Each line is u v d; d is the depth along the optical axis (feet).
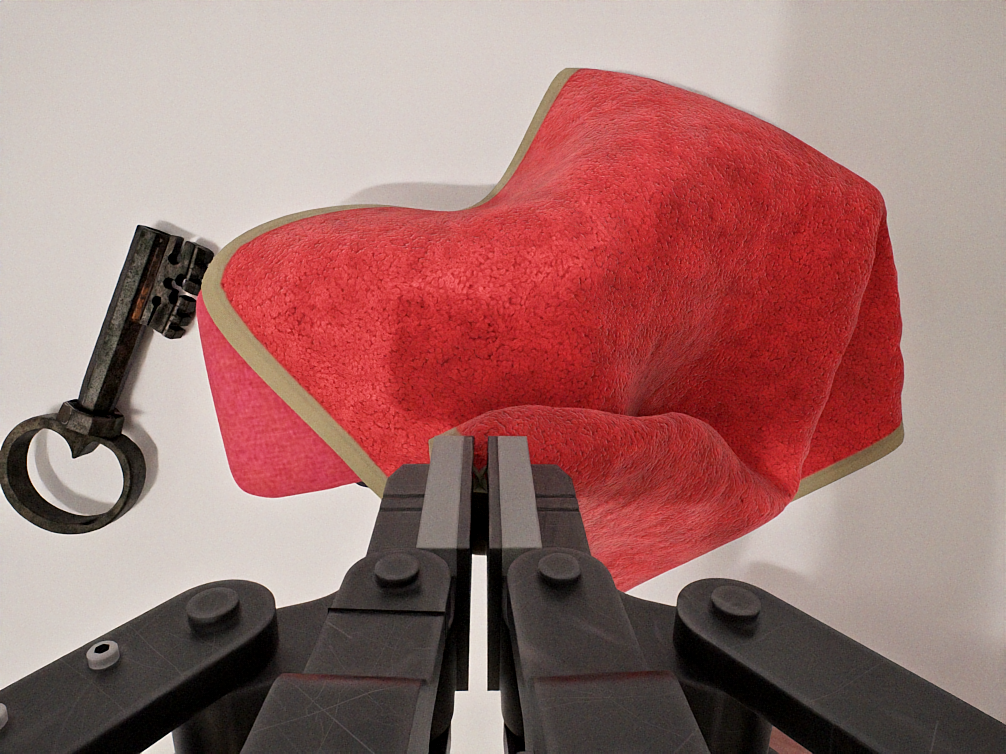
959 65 0.703
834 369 0.702
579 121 0.661
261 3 0.754
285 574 0.844
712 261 0.620
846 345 0.695
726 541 0.694
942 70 0.704
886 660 0.229
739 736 0.242
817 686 0.217
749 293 0.672
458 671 0.309
